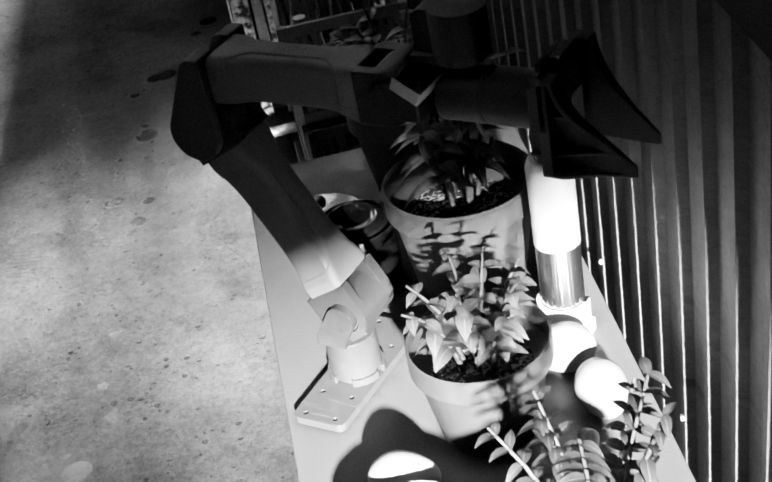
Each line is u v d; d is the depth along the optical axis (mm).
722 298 1444
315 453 1575
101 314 3369
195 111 1429
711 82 1282
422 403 1611
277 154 1497
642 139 1286
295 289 1821
